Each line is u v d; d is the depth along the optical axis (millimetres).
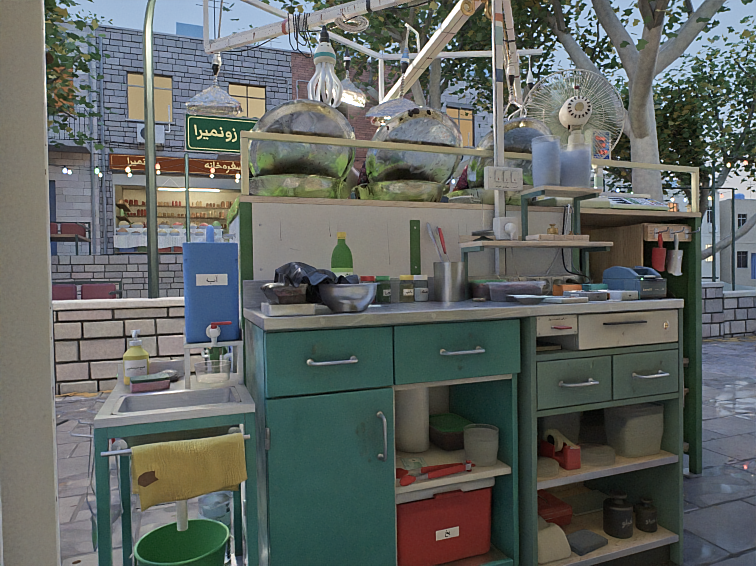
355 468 1303
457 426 1666
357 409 1303
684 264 2472
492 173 1914
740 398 3866
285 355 1237
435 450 1655
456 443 1642
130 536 1483
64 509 2183
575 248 2139
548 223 2090
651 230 2316
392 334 1347
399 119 1832
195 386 1402
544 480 1506
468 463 1470
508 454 1514
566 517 1768
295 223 1726
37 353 249
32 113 247
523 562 1524
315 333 1262
